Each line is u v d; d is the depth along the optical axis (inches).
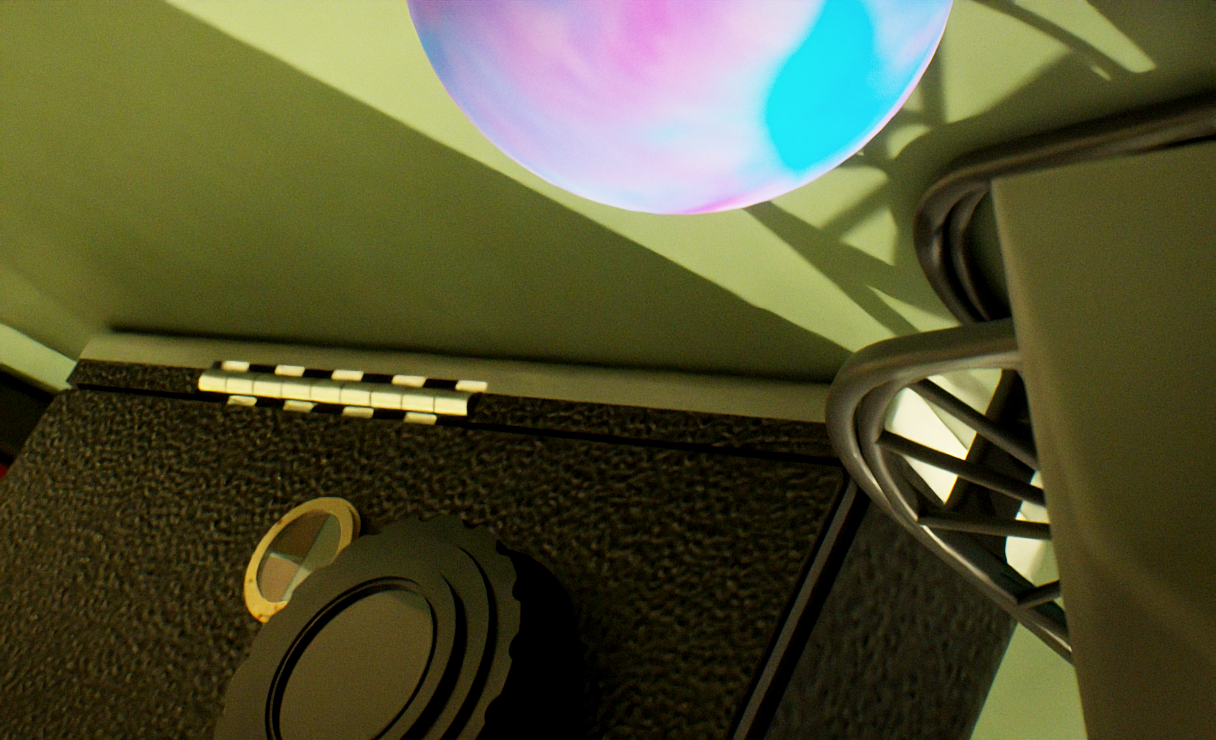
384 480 11.15
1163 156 3.08
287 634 10.23
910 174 8.56
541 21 6.12
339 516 11.05
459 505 10.74
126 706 11.17
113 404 12.86
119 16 10.47
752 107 6.14
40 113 11.66
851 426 8.27
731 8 6.02
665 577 9.74
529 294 10.73
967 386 9.55
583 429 10.59
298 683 10.03
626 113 6.16
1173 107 7.48
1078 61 7.61
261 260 11.81
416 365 11.57
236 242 11.78
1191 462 2.33
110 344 13.26
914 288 9.15
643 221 9.73
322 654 10.06
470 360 11.38
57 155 11.97
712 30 6.03
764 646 9.21
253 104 10.53
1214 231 2.83
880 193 8.74
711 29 6.03
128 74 10.87
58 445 12.91
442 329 11.46
